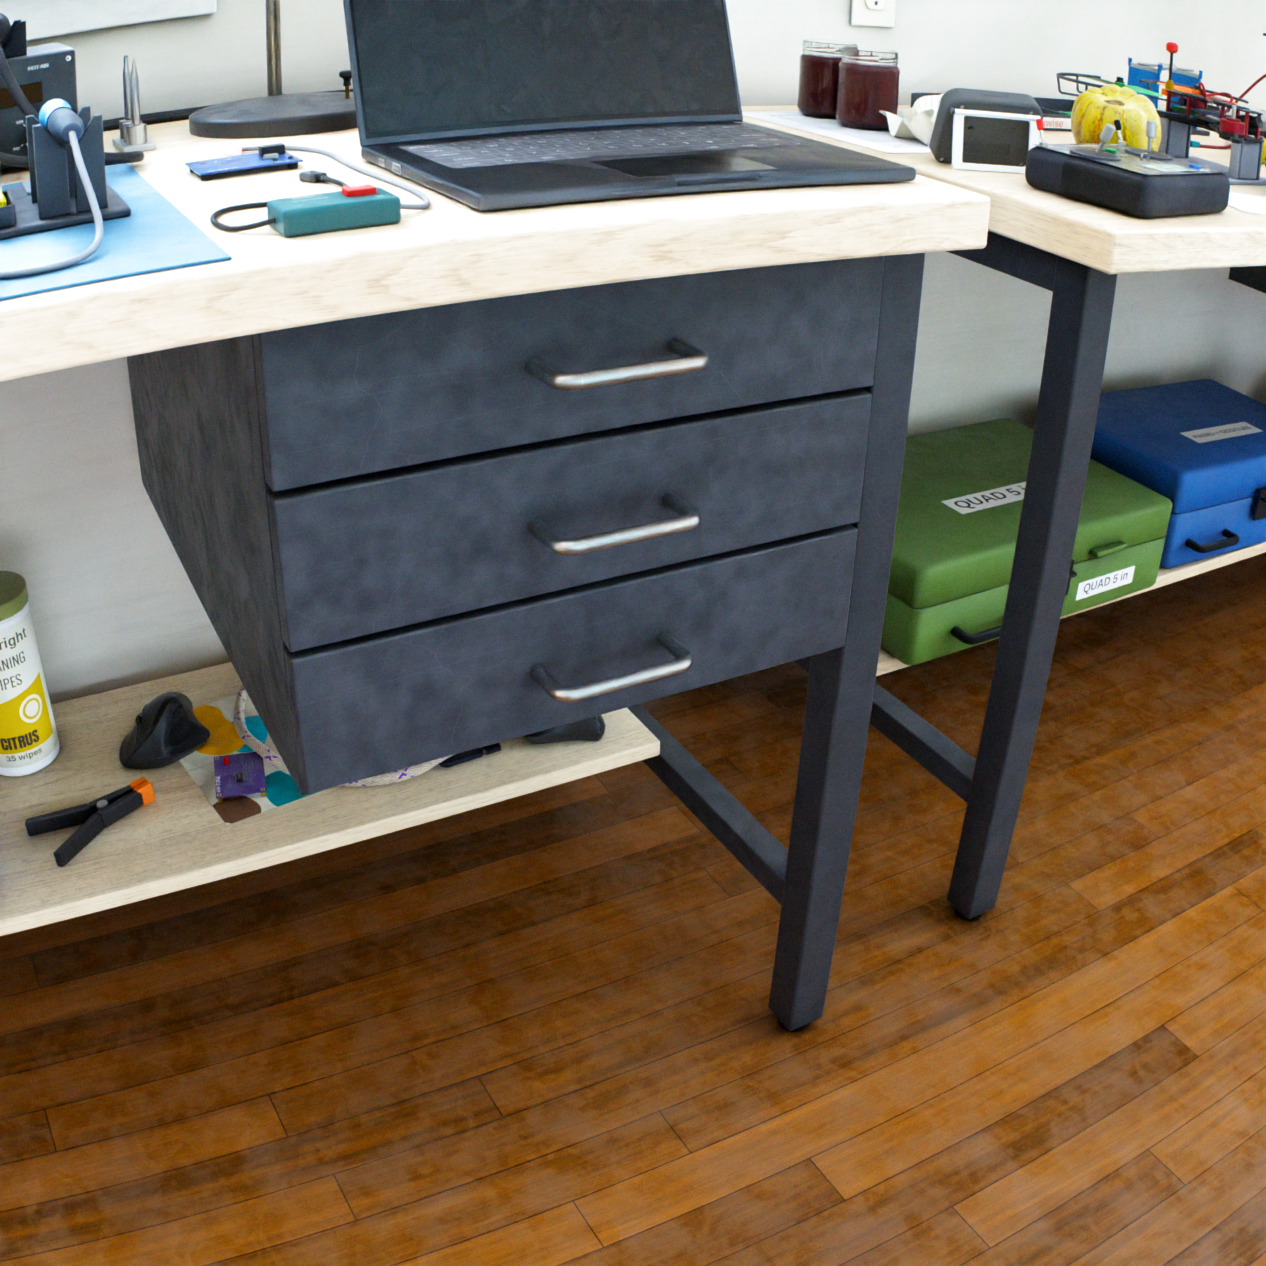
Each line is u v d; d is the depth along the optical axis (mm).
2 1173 1038
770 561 937
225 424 824
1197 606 2033
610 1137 1136
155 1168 1070
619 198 779
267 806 1246
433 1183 1082
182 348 922
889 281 887
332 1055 1211
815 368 879
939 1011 1274
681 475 866
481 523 810
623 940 1367
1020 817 1554
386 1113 1151
